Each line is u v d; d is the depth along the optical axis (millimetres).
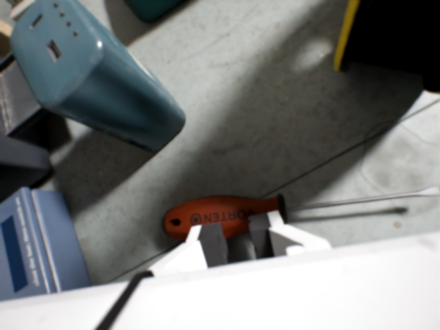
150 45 192
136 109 126
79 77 94
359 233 123
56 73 98
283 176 141
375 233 121
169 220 134
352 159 130
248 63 161
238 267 62
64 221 175
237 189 148
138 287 63
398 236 117
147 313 53
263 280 54
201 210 127
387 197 110
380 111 129
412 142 122
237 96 159
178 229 131
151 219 165
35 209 163
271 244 96
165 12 191
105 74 99
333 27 146
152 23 196
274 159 144
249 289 53
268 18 161
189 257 93
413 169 120
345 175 130
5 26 220
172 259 87
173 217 133
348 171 130
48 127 216
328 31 146
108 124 122
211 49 172
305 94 144
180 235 133
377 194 123
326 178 133
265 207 121
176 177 164
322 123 138
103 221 178
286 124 145
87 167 192
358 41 84
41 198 169
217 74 167
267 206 121
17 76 189
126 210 173
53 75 98
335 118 136
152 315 52
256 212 121
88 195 186
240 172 150
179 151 167
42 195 171
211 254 100
